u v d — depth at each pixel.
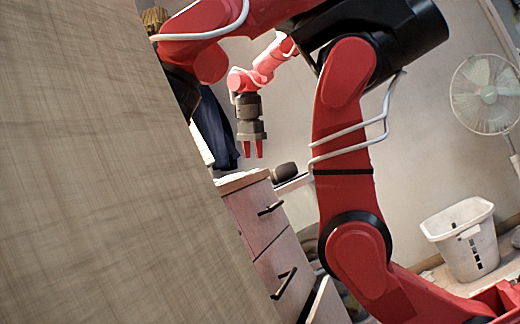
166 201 0.422
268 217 1.201
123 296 0.300
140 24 0.555
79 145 0.333
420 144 2.272
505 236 2.115
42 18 0.350
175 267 0.382
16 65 0.295
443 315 0.845
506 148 2.161
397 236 2.324
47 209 0.269
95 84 0.393
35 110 0.298
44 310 0.227
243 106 1.541
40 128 0.296
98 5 0.464
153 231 0.377
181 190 0.462
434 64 2.230
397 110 2.291
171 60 0.628
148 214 0.383
